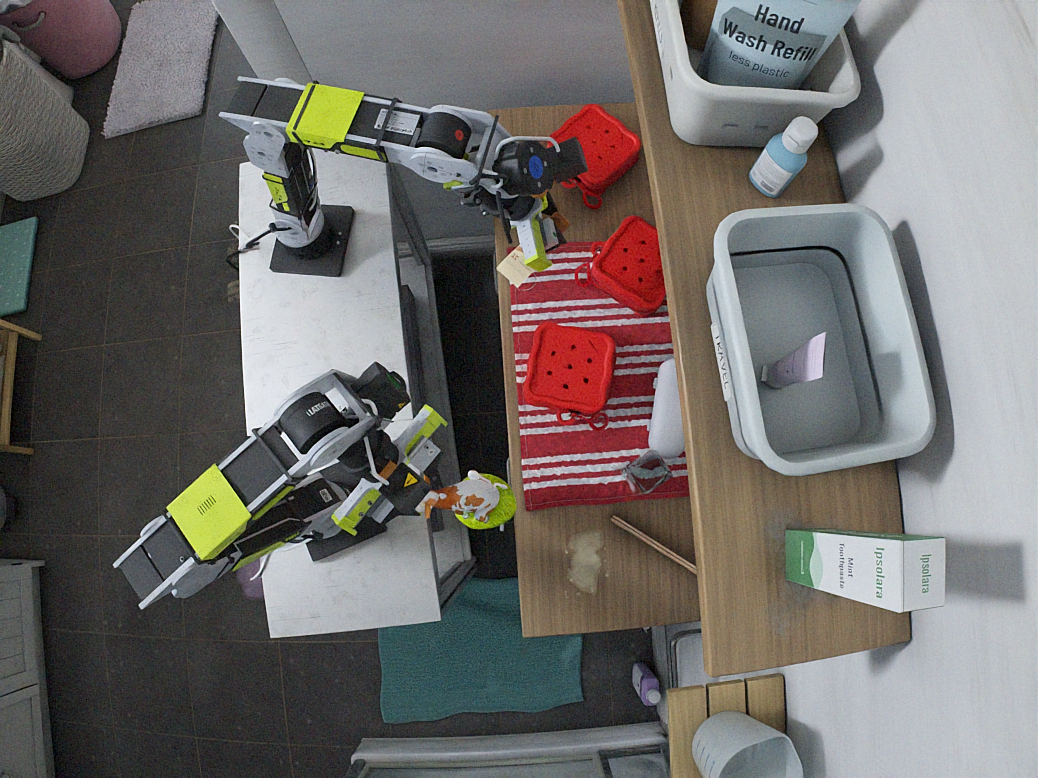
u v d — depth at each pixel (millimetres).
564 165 685
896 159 463
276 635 958
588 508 934
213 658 1655
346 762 1598
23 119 1617
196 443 1780
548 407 951
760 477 506
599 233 1019
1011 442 358
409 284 1711
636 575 913
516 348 978
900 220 472
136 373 1825
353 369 1044
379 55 973
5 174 1742
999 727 352
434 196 1506
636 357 973
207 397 1807
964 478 412
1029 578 337
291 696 1635
